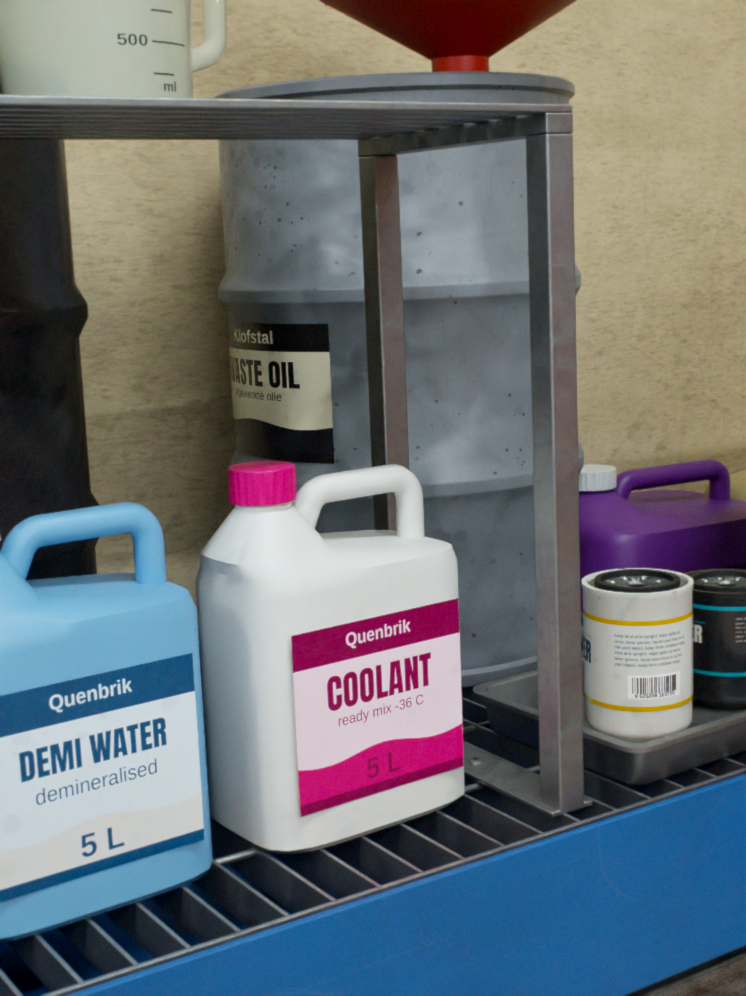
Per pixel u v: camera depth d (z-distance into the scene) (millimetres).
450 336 1392
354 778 1080
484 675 1452
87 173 1600
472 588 1439
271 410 1455
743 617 1306
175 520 1710
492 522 1437
